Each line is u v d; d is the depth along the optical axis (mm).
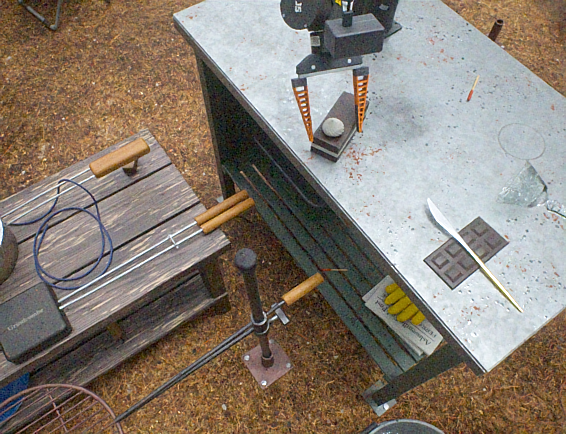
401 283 712
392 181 775
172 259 1034
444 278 693
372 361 1389
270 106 846
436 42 925
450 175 781
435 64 898
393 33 936
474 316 671
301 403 1334
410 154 800
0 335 914
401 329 1138
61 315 936
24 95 1851
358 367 1381
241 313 1453
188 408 1325
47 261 1029
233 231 1583
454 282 690
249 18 952
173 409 1323
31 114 1807
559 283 695
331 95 860
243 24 944
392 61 901
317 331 1429
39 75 1900
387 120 834
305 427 1305
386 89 868
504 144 812
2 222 989
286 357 1388
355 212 747
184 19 949
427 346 1120
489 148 808
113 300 990
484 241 721
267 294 1482
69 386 919
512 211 751
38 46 1975
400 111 844
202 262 1046
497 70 892
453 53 912
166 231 1065
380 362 1123
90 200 1101
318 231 1283
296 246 1261
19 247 1044
